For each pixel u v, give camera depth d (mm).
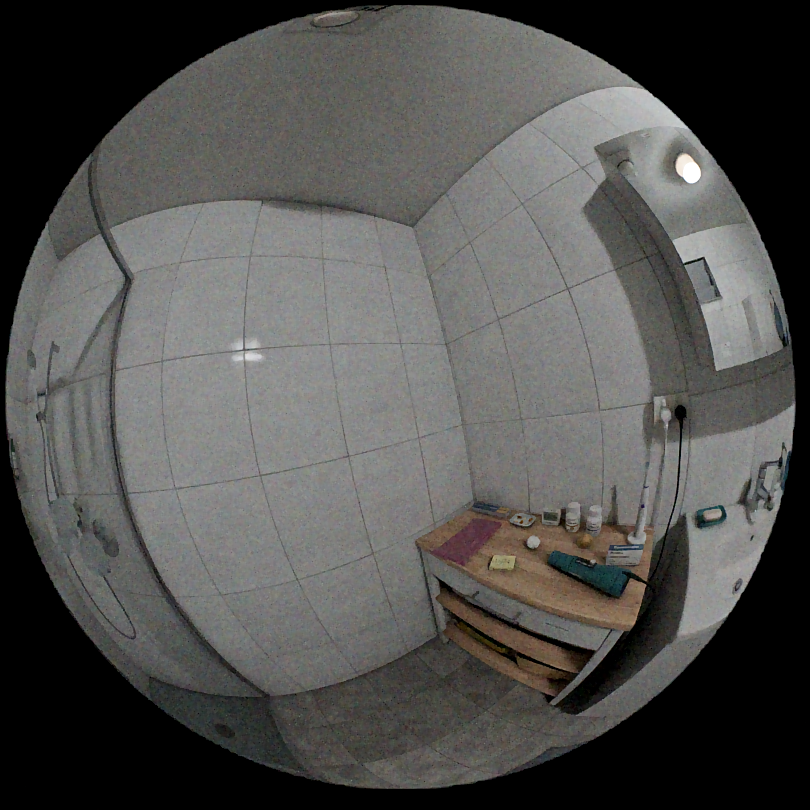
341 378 746
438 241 950
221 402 527
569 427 590
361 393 777
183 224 431
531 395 705
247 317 595
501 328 771
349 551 651
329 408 709
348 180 678
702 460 186
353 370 774
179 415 445
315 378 698
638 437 388
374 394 804
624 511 402
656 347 320
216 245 528
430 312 1024
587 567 296
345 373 757
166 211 362
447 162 625
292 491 600
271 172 504
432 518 852
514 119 320
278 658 367
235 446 532
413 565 766
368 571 667
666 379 304
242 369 574
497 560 503
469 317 893
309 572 562
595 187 298
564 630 228
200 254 494
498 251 699
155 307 403
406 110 342
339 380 742
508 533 640
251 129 254
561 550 446
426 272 1066
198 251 488
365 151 533
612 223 317
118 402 311
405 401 869
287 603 487
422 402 912
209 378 513
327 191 714
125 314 325
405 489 809
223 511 471
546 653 256
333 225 810
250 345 594
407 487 815
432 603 721
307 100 219
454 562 566
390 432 814
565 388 592
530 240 577
